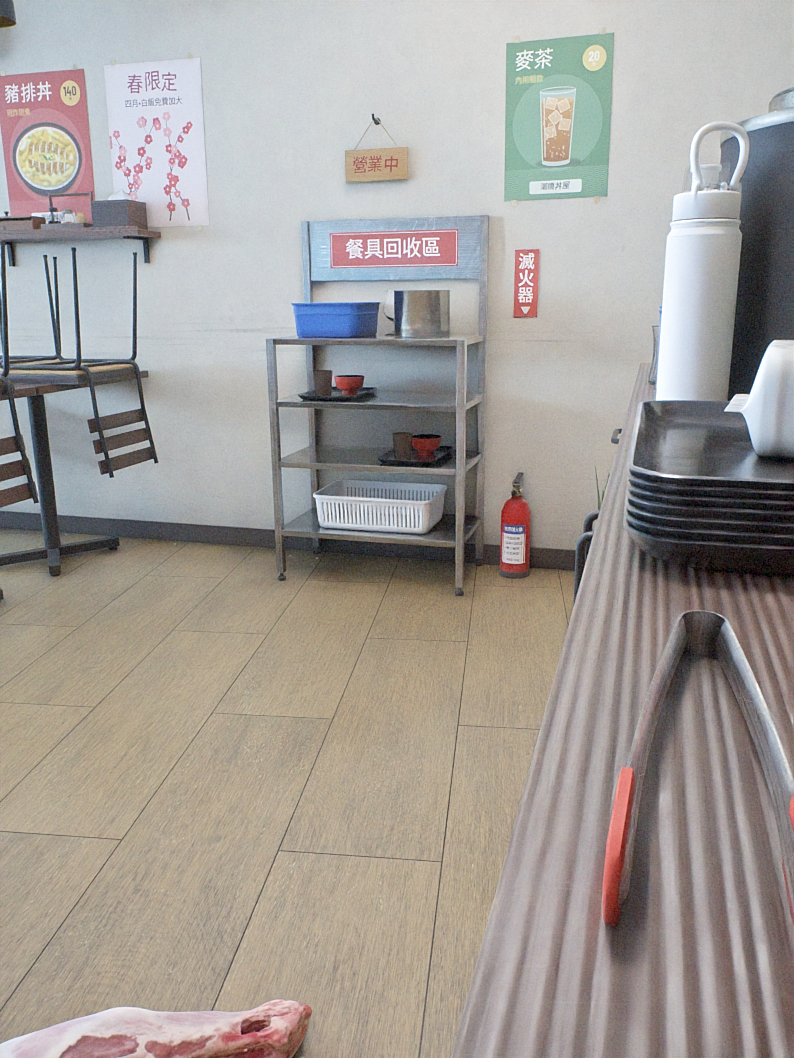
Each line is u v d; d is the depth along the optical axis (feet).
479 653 8.590
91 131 11.446
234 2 10.512
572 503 10.920
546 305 10.397
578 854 0.724
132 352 11.081
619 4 9.387
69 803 6.099
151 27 10.872
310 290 11.070
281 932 4.838
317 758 6.662
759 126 2.884
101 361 11.241
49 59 11.354
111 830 5.784
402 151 10.323
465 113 10.103
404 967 4.576
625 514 1.505
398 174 10.404
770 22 9.047
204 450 12.185
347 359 11.262
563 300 10.328
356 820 5.867
